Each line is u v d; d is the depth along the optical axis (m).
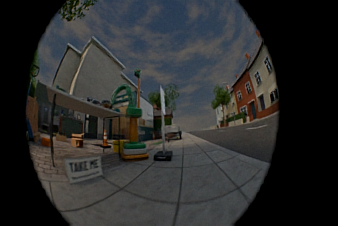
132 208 0.287
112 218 0.171
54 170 0.203
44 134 0.758
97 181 0.474
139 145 1.331
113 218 0.173
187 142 2.900
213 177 0.450
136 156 1.233
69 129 2.180
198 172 0.641
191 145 2.194
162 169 0.893
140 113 1.457
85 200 0.201
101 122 4.604
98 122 4.376
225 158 0.678
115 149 1.722
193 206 0.248
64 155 0.623
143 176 0.728
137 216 0.228
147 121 5.601
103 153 1.436
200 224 0.101
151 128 6.155
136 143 1.401
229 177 0.321
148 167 0.979
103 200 0.285
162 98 1.550
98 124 4.357
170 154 1.252
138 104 1.493
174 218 0.201
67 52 2.849
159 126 6.651
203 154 1.161
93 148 1.680
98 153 1.360
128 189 0.481
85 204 0.170
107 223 0.124
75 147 1.261
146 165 1.051
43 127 0.934
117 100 4.955
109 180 0.555
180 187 0.484
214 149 1.228
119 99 4.895
